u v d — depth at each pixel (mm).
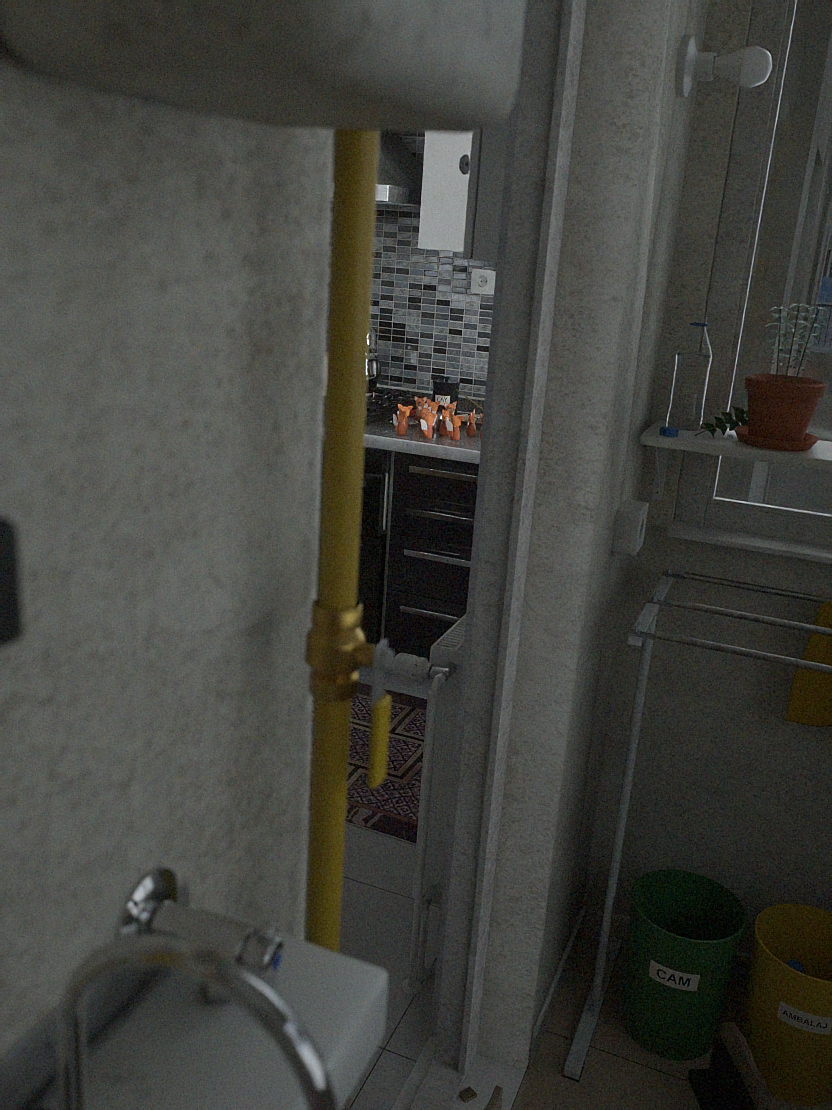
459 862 1798
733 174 1824
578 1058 1953
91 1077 491
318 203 595
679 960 1910
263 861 684
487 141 1705
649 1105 1886
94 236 423
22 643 426
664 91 1516
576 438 1572
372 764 611
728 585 1944
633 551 1800
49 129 390
